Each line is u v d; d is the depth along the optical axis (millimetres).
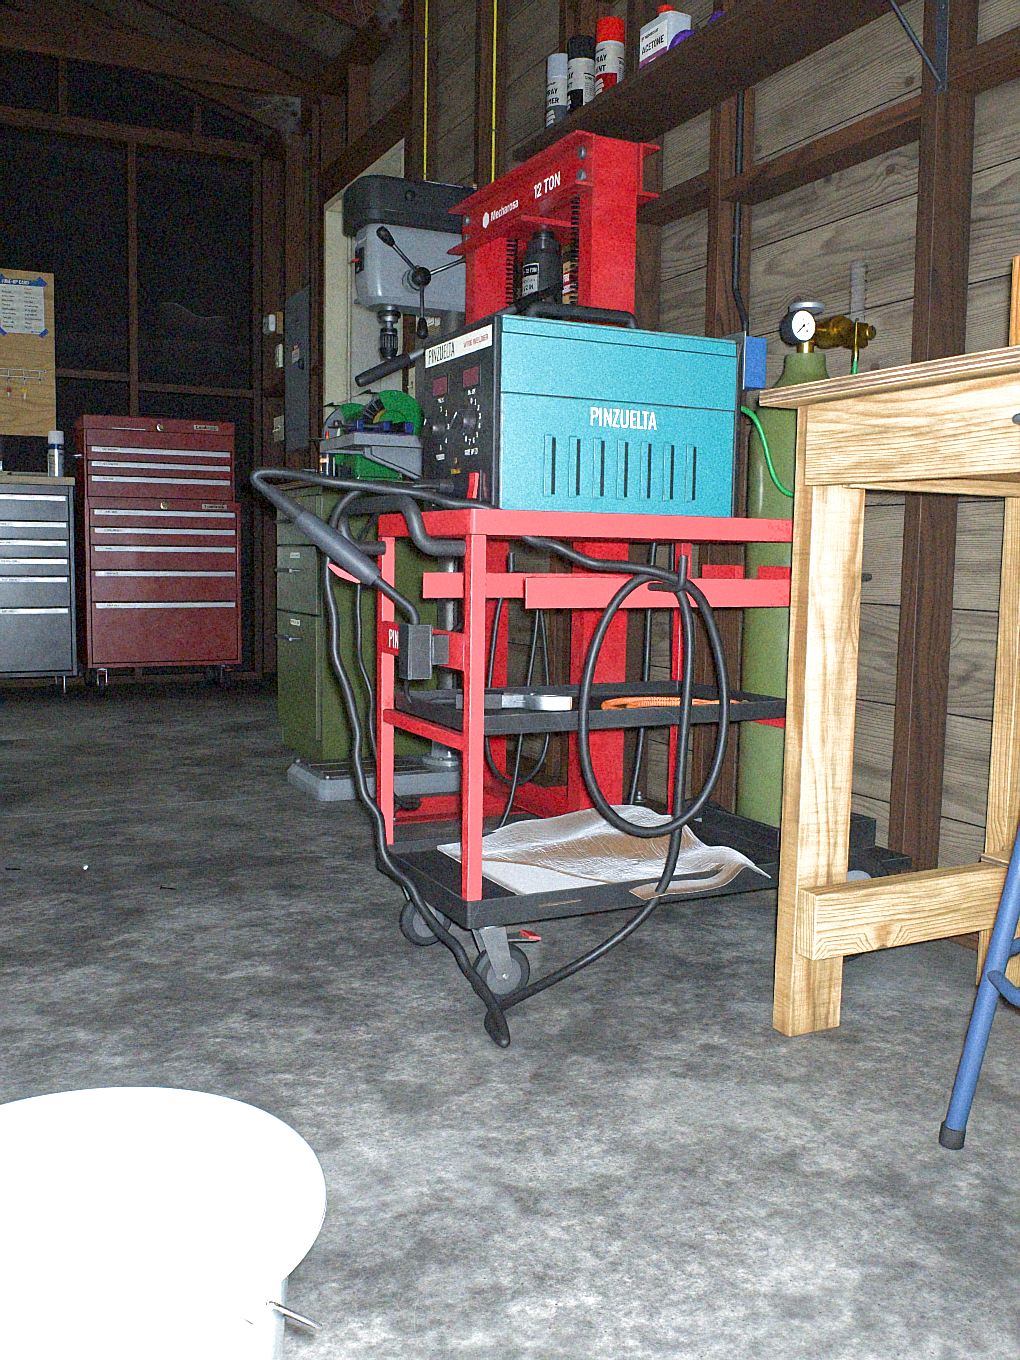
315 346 5106
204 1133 799
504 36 3541
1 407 5337
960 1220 1148
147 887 2263
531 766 3415
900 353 2175
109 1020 1617
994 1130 1333
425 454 1840
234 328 5855
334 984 1770
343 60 4612
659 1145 1295
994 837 1756
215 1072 1461
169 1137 806
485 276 2774
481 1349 953
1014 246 1936
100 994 1711
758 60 2256
